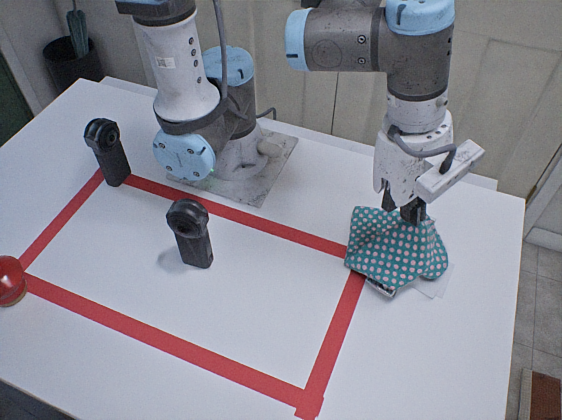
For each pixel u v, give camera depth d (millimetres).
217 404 584
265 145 802
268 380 604
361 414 576
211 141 632
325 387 597
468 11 1256
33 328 651
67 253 733
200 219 627
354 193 813
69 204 798
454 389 595
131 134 915
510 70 1332
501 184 1639
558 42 1223
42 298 681
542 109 1377
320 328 651
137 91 1010
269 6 1483
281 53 1595
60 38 1855
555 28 1201
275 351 629
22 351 629
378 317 661
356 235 750
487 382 600
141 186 825
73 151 885
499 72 1350
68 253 733
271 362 619
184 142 609
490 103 1433
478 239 748
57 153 881
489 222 771
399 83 459
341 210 788
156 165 859
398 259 662
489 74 1368
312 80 1625
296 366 616
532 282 1664
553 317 1574
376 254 675
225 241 748
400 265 660
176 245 743
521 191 1628
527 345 1511
